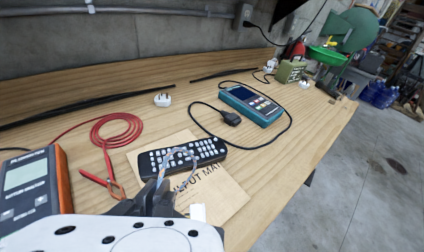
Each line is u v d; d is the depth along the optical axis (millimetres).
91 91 482
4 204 195
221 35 711
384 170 1645
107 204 262
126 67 510
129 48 503
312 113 604
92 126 395
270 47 978
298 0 727
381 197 1361
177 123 449
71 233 61
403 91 3092
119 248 55
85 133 374
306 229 1085
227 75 770
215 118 491
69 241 55
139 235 64
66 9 338
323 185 1399
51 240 55
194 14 551
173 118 464
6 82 335
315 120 567
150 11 459
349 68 1765
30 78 364
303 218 1146
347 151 1816
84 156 326
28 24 321
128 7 418
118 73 505
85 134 371
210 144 363
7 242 51
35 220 190
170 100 512
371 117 2631
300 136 481
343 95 731
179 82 644
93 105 451
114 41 464
